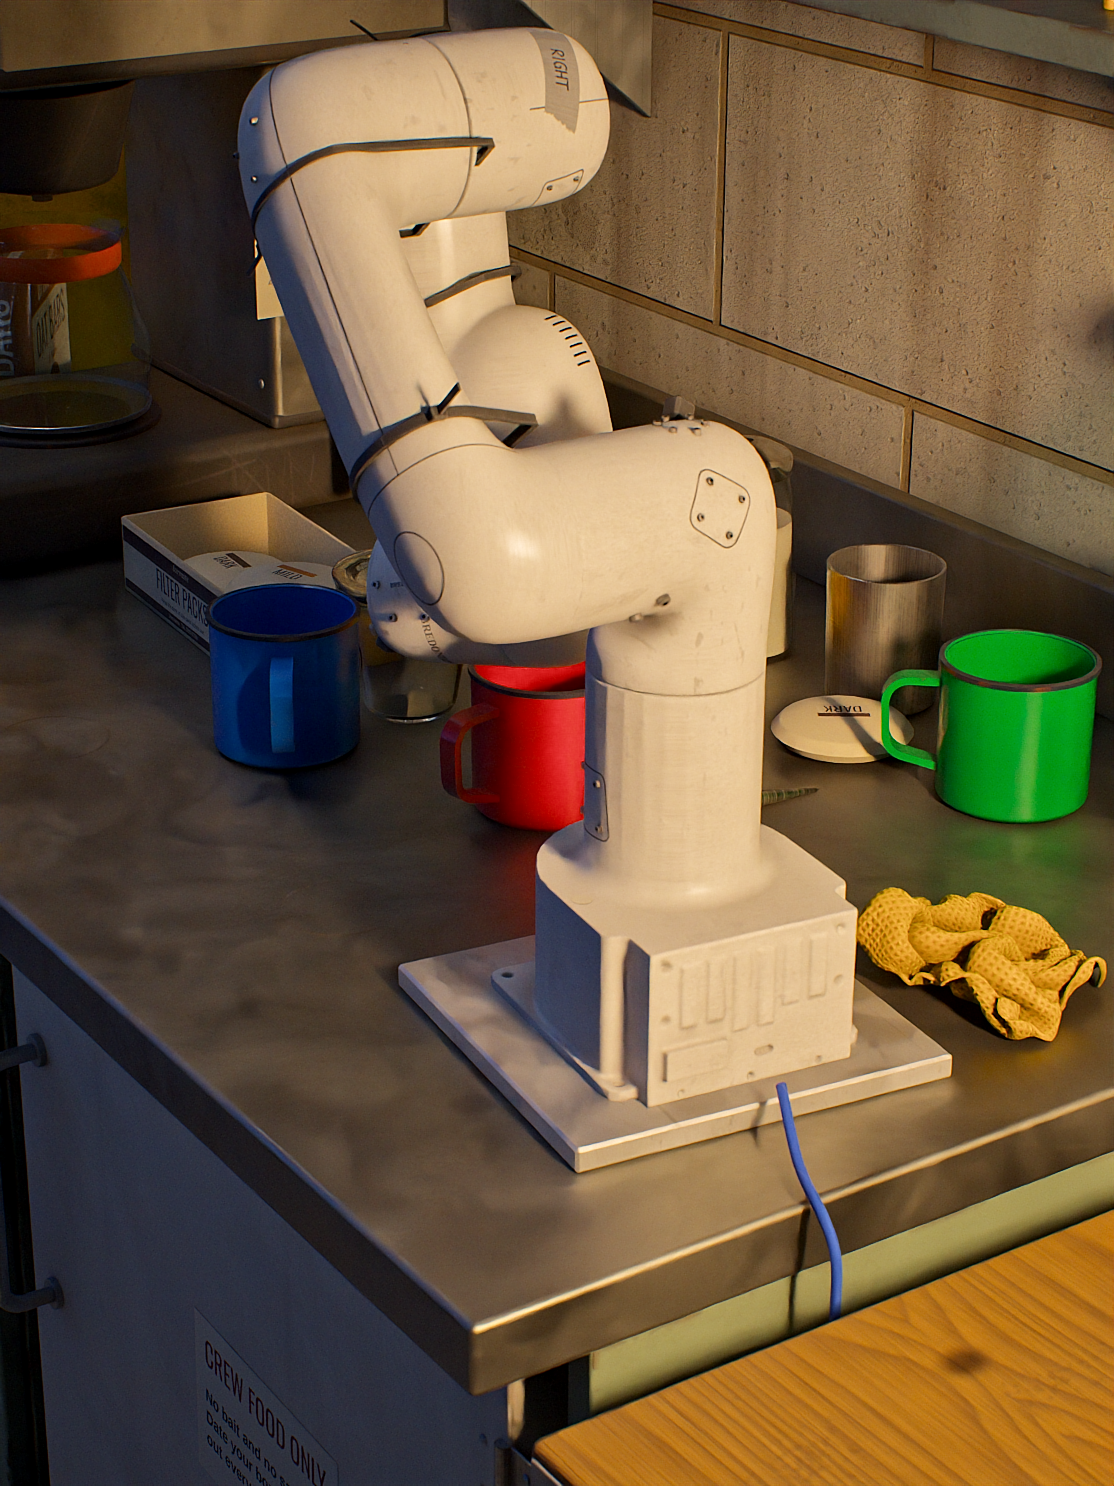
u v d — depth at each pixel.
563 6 1.951
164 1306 1.578
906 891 1.526
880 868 1.551
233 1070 1.351
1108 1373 1.140
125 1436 1.672
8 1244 1.782
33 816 1.604
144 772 1.659
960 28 1.418
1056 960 1.417
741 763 1.303
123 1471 1.687
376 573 1.438
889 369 1.866
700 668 1.274
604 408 1.410
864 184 1.848
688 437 1.260
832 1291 1.237
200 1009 1.404
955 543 1.817
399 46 1.279
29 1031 1.662
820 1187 1.262
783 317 1.947
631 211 2.067
